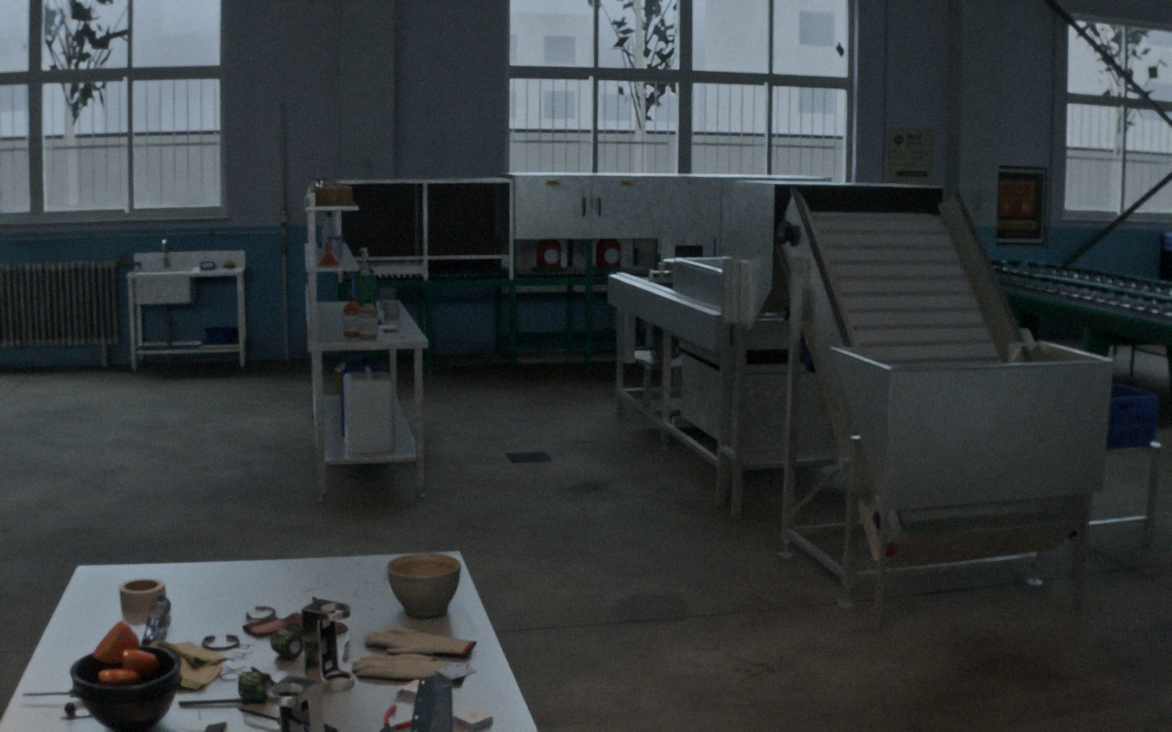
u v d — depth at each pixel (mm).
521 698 2230
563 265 11087
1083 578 4812
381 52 10502
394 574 2602
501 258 10926
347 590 2789
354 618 2615
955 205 5601
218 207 10783
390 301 7251
